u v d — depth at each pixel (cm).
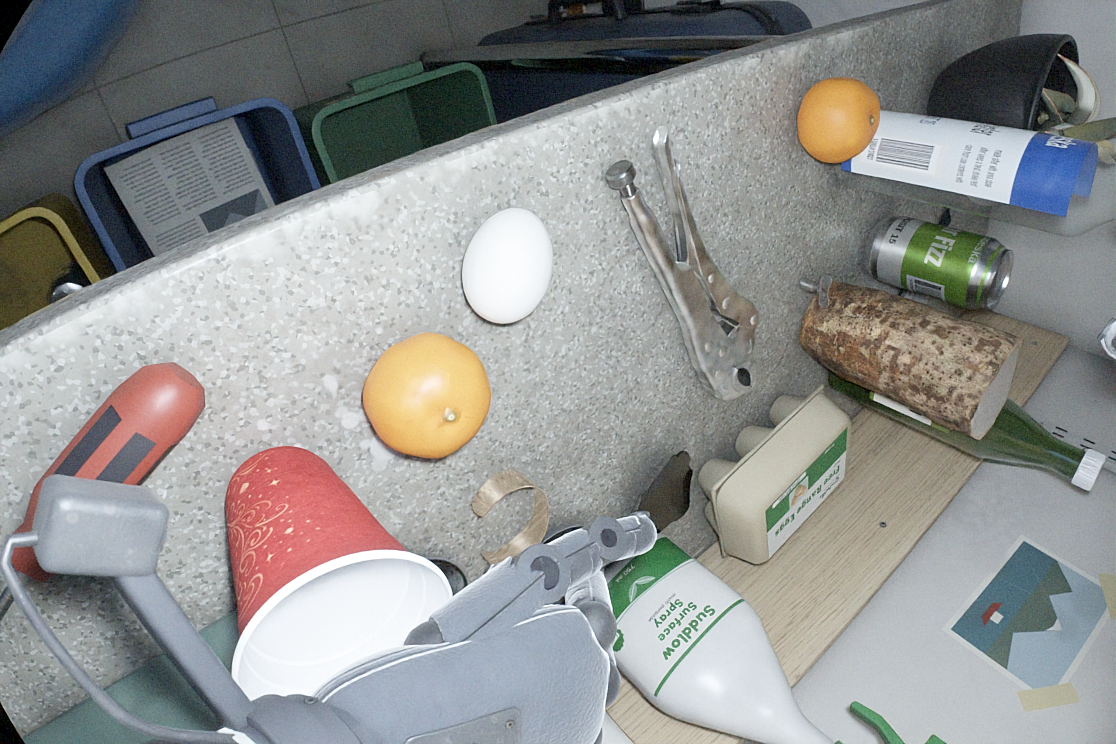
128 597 12.0
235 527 22.2
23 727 22.0
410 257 27.2
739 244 42.6
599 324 36.7
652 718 45.9
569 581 21.8
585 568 22.8
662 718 45.8
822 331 51.0
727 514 48.3
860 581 52.5
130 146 61.9
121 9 64.3
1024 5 59.9
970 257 47.4
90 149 78.9
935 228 50.6
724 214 40.2
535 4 115.3
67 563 10.6
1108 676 41.6
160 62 80.5
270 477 23.7
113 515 11.4
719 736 43.9
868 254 54.5
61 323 19.2
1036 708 41.2
